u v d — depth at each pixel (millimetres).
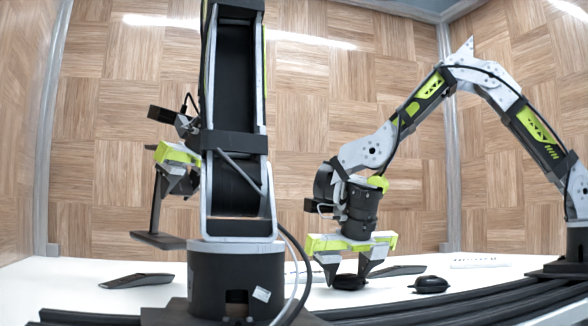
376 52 1531
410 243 1482
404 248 1472
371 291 761
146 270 981
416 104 723
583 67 1009
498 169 1362
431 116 1582
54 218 1094
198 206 1250
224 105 494
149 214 1197
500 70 682
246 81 512
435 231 1526
